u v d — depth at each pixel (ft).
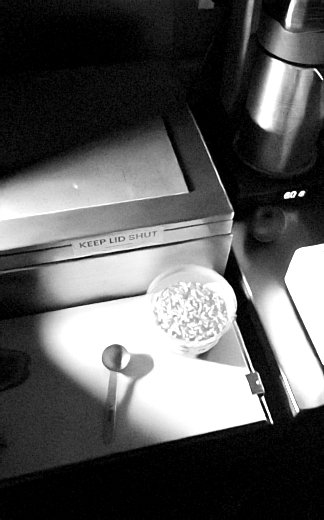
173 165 2.220
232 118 2.981
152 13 2.888
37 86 2.575
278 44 2.124
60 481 2.056
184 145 2.314
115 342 2.211
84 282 2.205
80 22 2.835
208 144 2.972
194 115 3.257
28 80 2.614
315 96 2.286
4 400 2.035
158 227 2.020
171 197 2.100
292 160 2.603
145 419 1.999
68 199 2.074
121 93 2.553
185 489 2.822
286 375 2.132
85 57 3.014
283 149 2.535
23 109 2.451
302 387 2.099
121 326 2.262
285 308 2.343
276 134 2.471
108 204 2.066
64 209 2.038
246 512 4.441
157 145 2.303
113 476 2.193
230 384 2.100
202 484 2.817
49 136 2.326
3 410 2.009
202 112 3.026
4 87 2.570
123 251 2.100
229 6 2.562
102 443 1.937
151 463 2.159
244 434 2.054
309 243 2.596
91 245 2.013
